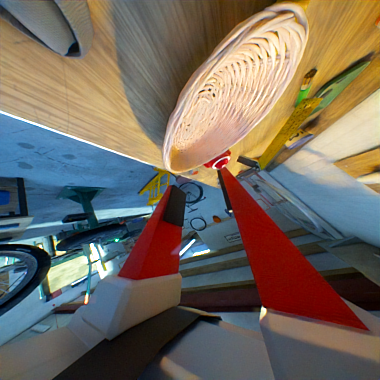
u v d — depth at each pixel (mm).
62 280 2133
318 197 880
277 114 291
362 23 159
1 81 85
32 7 54
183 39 103
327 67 210
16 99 96
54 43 66
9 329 3175
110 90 115
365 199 556
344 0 126
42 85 94
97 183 1341
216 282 1727
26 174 871
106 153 997
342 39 169
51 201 1298
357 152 424
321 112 398
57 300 4028
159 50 103
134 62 104
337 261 1209
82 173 1098
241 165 638
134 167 1349
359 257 760
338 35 161
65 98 107
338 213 834
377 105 300
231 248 2471
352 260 761
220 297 1269
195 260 2866
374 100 298
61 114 116
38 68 86
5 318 3236
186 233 5953
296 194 1167
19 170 821
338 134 428
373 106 307
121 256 2880
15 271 3524
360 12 144
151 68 112
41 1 55
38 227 1754
